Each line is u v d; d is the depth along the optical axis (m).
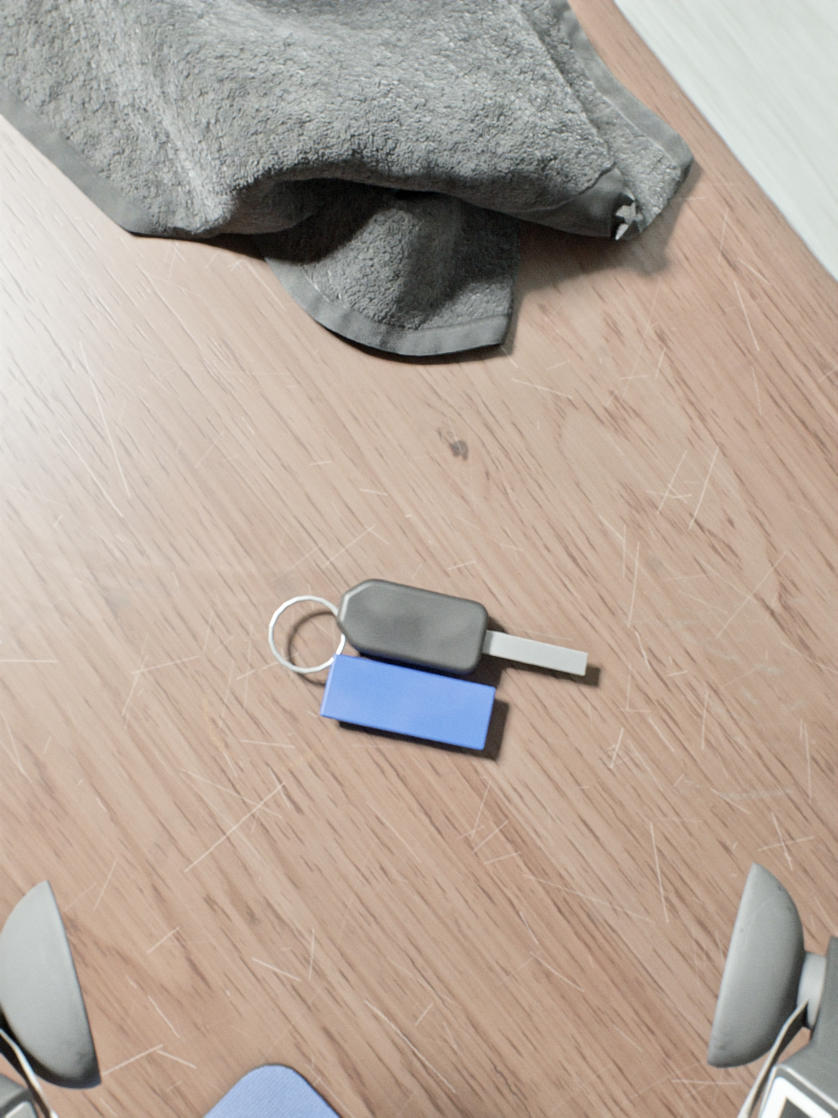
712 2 0.318
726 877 0.318
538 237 0.334
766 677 0.328
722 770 0.322
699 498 0.332
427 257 0.302
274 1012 0.291
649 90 0.347
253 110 0.263
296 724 0.302
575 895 0.309
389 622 0.297
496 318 0.320
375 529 0.313
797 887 0.321
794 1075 0.146
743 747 0.324
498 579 0.318
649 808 0.316
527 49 0.293
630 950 0.310
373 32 0.282
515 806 0.310
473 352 0.325
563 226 0.317
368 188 0.292
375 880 0.300
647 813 0.316
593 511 0.325
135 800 0.292
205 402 0.309
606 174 0.307
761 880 0.175
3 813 0.286
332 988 0.295
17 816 0.287
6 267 0.305
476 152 0.282
